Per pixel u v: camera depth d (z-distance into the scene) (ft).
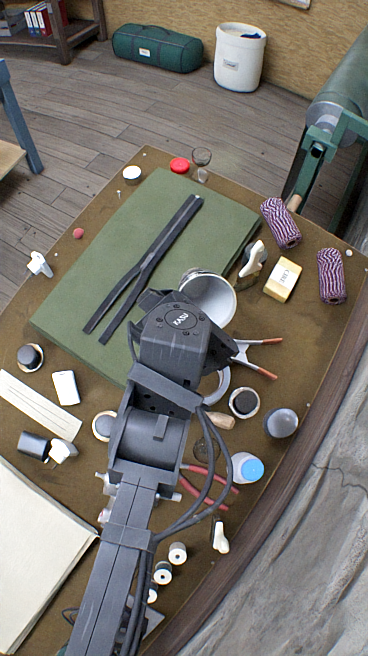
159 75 7.848
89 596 0.727
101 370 2.314
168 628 1.784
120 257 2.597
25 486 2.061
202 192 2.756
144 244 2.620
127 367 2.311
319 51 6.093
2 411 2.357
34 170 6.667
